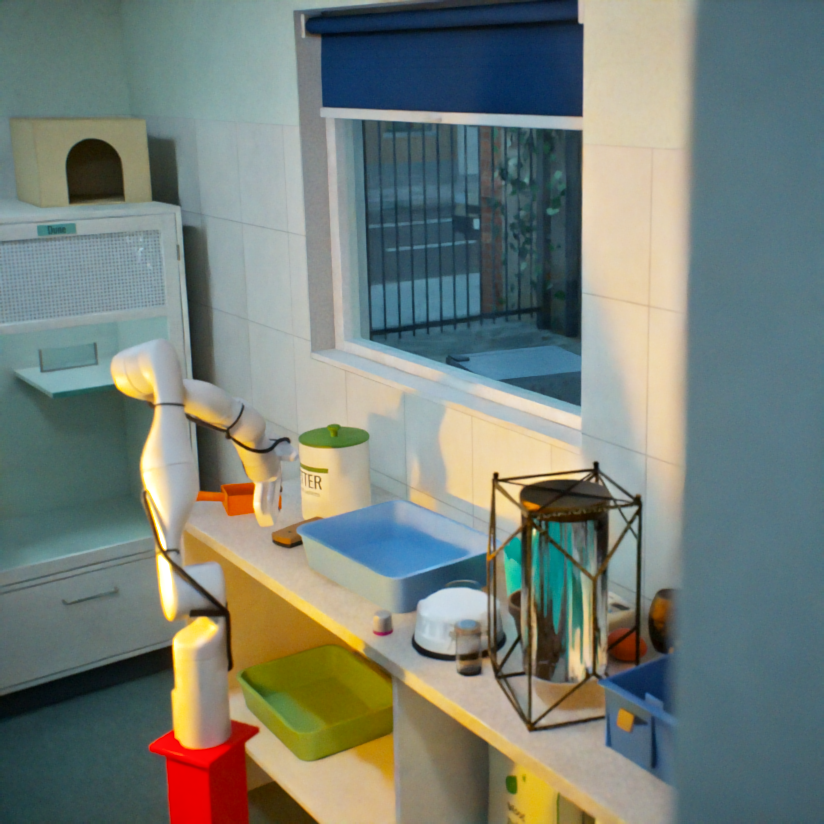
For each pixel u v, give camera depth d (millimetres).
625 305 2447
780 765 511
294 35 3354
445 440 3046
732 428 504
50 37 4167
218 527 3050
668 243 2326
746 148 477
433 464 3107
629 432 2492
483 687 2246
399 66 3070
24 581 3813
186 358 3990
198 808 2285
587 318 2545
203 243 4037
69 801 3452
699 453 522
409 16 2932
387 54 3108
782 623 498
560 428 2767
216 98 3798
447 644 2348
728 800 539
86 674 4036
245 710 3273
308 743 3002
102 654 4002
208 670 2239
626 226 2412
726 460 510
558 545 2015
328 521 2839
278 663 3350
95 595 3915
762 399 489
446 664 2334
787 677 501
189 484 2253
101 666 4061
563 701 2195
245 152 3696
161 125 4166
